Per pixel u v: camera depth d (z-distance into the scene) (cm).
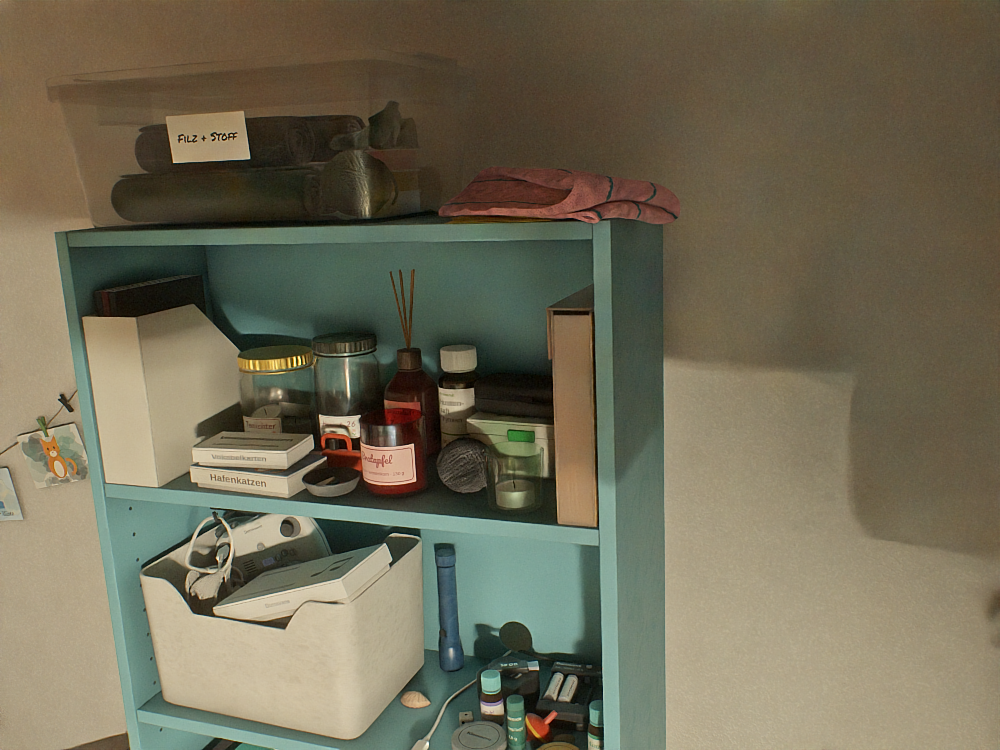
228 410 113.2
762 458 127.9
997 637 122.5
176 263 114.4
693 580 135.2
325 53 136.7
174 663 108.6
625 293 84.3
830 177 117.1
